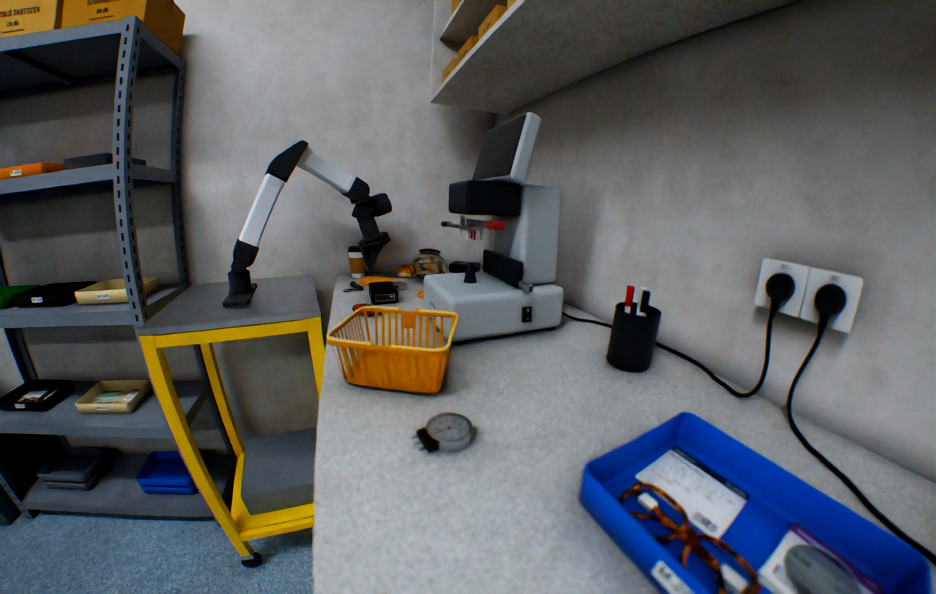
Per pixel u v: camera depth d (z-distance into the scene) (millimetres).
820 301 240
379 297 770
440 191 1168
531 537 197
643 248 587
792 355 307
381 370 453
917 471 133
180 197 813
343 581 151
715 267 436
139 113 688
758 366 358
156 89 693
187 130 779
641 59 514
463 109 1124
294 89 891
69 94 545
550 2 389
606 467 237
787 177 304
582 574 160
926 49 112
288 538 815
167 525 694
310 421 1169
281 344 1066
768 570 116
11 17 273
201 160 825
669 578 126
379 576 160
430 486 251
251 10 750
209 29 712
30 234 572
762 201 346
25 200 536
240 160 880
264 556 719
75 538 482
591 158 708
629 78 556
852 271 229
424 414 360
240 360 1015
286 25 815
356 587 148
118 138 483
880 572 77
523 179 535
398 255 1164
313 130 951
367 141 1029
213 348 966
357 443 299
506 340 586
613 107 615
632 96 559
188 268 880
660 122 507
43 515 484
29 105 479
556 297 612
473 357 516
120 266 766
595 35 469
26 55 342
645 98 529
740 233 388
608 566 163
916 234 156
